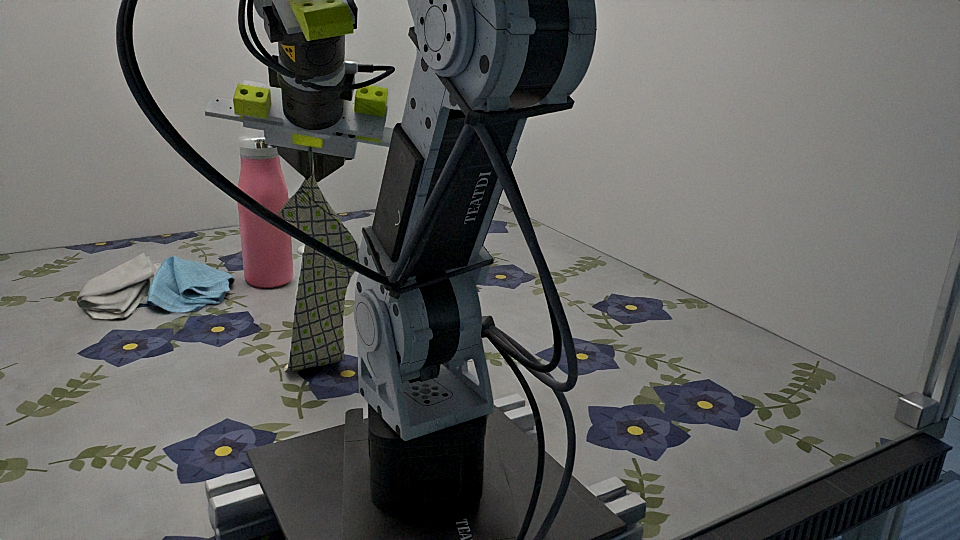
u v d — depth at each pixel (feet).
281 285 3.533
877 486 2.264
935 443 2.467
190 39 3.962
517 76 1.200
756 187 3.185
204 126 4.142
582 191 4.254
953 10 2.397
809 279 3.025
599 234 4.179
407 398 1.780
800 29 2.885
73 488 2.090
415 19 1.292
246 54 4.132
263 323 3.152
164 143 4.064
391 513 1.758
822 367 2.937
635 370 2.862
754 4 3.051
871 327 2.819
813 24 2.834
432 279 1.585
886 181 2.679
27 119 3.702
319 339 2.745
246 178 3.336
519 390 2.689
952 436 6.823
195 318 3.177
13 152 3.717
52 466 2.181
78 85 3.767
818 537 2.183
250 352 2.899
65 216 3.932
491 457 1.984
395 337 1.658
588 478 2.211
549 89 1.269
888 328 2.760
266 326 3.125
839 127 2.806
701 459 2.321
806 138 2.937
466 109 1.208
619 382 2.769
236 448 2.296
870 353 2.839
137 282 3.273
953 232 2.504
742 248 3.303
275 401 2.563
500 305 3.417
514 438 2.130
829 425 2.533
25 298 3.318
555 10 1.185
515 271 3.843
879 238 2.736
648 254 3.849
